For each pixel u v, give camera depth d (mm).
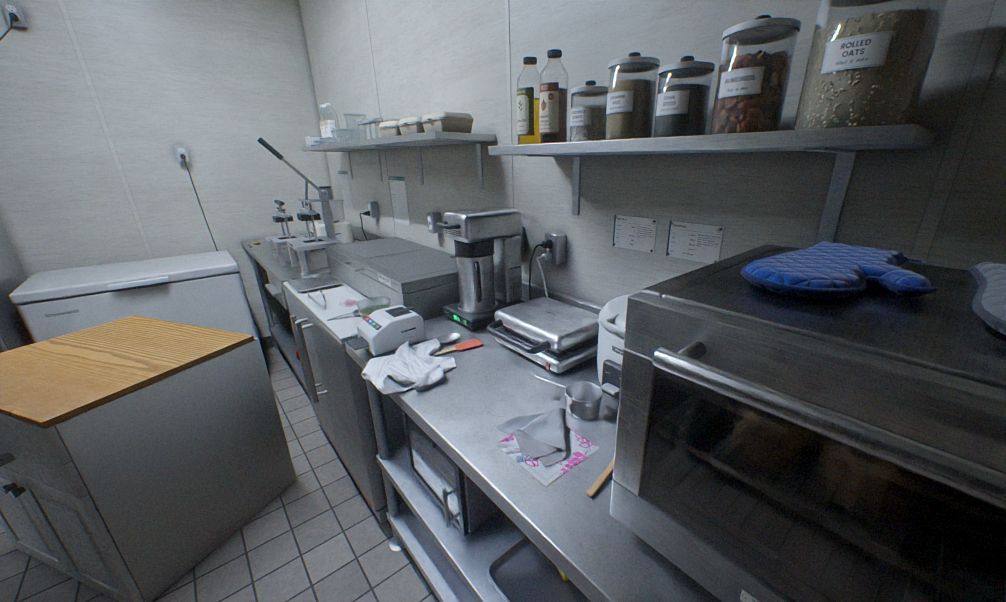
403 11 1840
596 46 1131
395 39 1954
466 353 1204
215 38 2597
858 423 290
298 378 2804
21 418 1110
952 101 659
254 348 1628
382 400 1462
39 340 2003
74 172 2343
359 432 1437
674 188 1057
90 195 2408
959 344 347
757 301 456
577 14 1153
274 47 2809
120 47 2339
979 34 622
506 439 827
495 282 1500
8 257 2160
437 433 853
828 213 816
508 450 796
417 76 1883
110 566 1281
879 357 331
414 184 2166
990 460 280
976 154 653
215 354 1485
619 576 554
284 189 3066
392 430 1525
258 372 1656
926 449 264
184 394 1400
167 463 1372
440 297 1516
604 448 802
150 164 2545
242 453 1627
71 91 2260
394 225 2501
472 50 1539
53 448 1108
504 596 938
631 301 483
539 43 1283
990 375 297
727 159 941
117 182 2469
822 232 831
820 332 373
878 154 742
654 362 405
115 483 1241
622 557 581
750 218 934
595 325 1116
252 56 2742
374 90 2261
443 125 1451
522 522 656
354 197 2928
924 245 723
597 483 703
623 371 520
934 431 299
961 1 627
